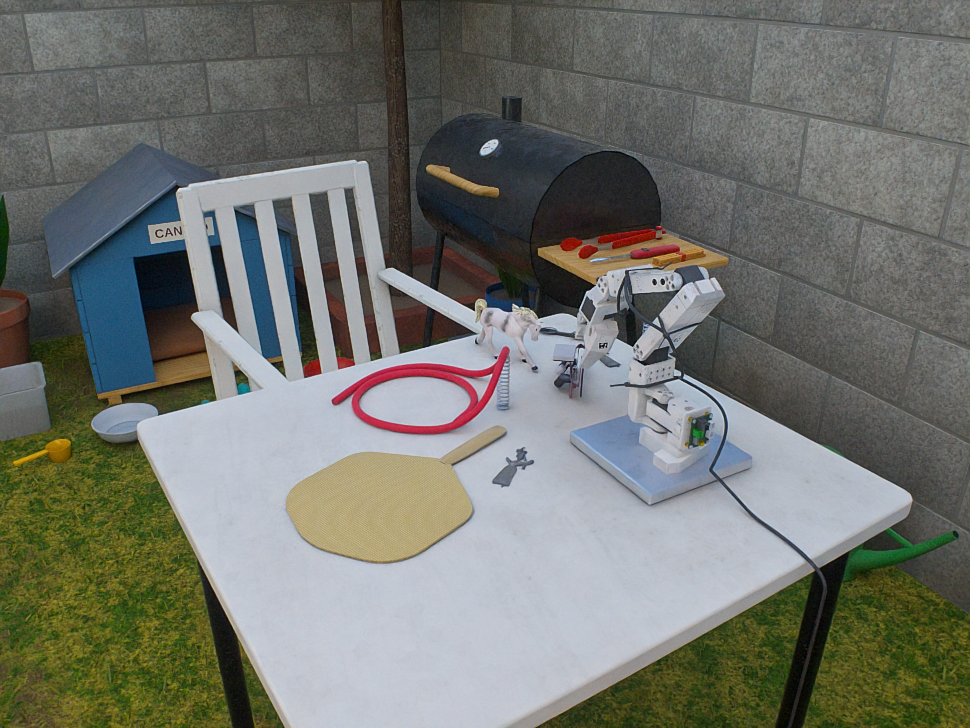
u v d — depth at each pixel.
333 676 0.741
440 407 1.201
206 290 1.625
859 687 1.632
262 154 3.303
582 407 1.203
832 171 1.899
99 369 2.631
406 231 3.297
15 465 2.291
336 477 1.026
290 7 3.132
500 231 1.957
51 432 2.531
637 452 1.057
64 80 2.854
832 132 1.875
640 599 0.836
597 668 0.752
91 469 2.345
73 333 3.211
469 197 2.069
